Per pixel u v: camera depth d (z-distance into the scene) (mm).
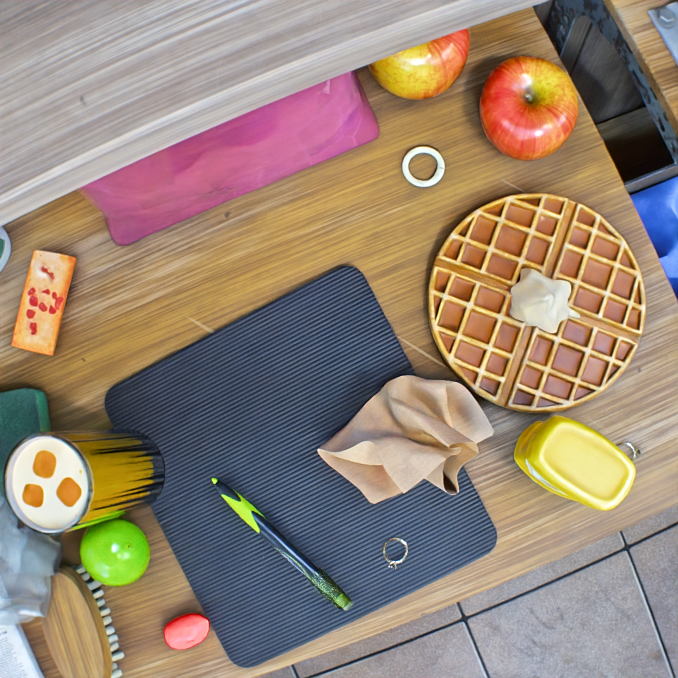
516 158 680
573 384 662
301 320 693
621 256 674
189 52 262
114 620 676
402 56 644
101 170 273
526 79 647
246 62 260
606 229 677
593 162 697
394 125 711
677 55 649
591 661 1358
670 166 1188
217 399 689
